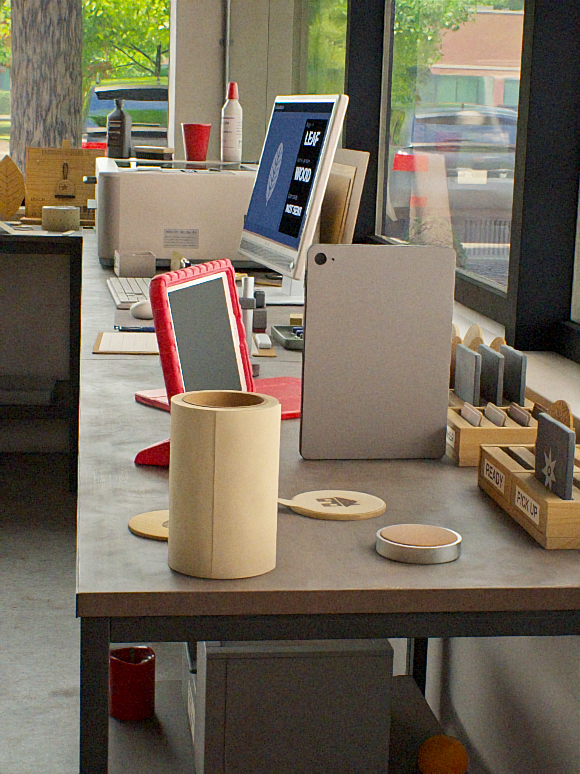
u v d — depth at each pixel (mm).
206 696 1995
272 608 1274
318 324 1728
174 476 1304
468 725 2404
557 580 1325
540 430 1504
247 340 2339
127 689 2323
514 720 2149
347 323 1734
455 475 1706
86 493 1571
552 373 2156
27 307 5375
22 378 5196
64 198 5232
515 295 2350
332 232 3820
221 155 4787
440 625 1301
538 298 2345
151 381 2237
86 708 1270
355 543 1419
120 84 14052
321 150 2996
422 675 2568
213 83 5113
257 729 2014
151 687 2344
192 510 1291
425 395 1768
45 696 3210
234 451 1276
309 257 1712
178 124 5122
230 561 1293
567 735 1915
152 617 1264
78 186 5234
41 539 4377
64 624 3662
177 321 1704
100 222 3766
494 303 2706
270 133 3458
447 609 1296
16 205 5096
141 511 1508
